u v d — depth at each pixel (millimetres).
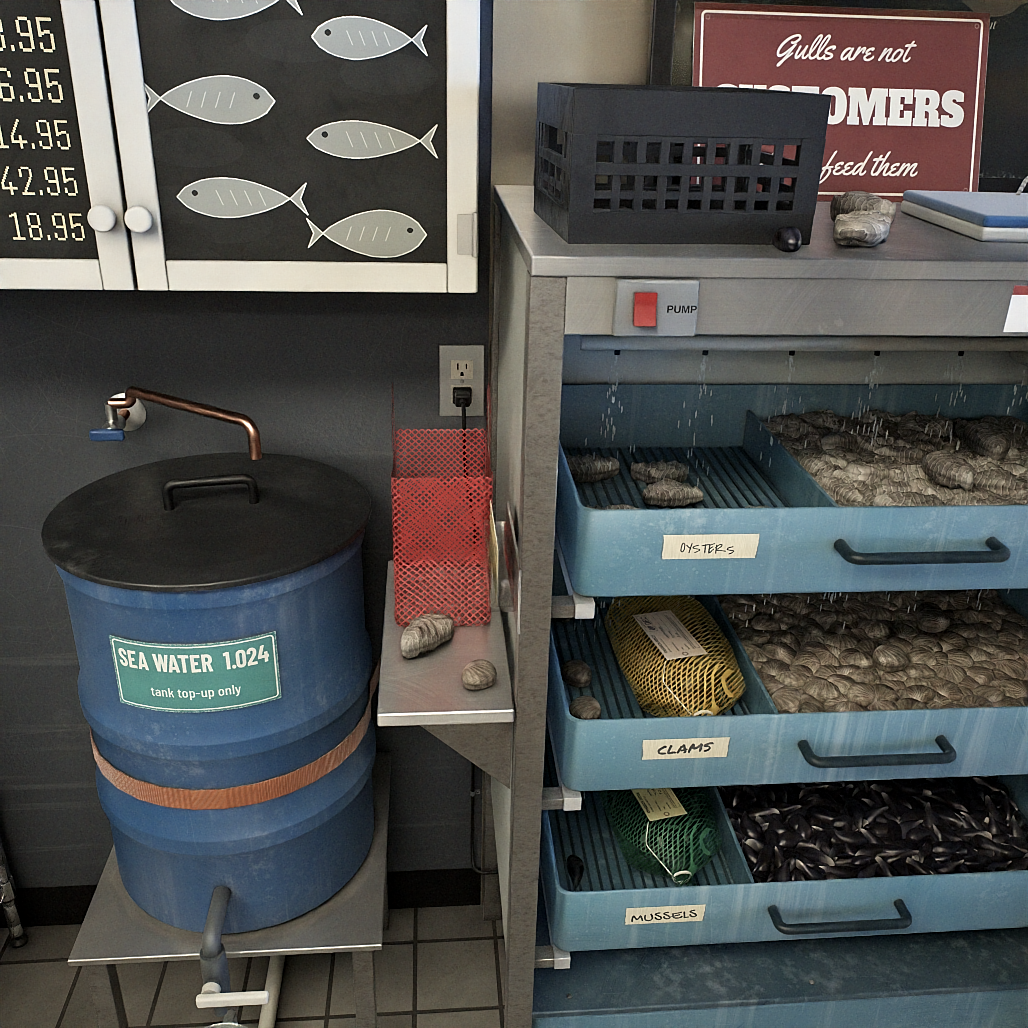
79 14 992
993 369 1570
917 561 1079
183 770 1272
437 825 1889
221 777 1281
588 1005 1400
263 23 1015
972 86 1310
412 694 1141
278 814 1336
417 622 1225
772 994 1425
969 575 1144
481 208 1412
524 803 1181
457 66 1043
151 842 1330
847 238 966
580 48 1332
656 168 942
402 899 1960
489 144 1376
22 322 1423
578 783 1224
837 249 975
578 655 1502
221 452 1533
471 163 1085
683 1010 1419
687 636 1374
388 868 1924
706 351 1315
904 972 1466
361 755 1454
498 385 1470
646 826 1477
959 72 1305
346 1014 1750
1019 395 1548
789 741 1225
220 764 1269
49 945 1866
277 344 1469
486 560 1342
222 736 1249
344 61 1036
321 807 1374
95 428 1499
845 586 1135
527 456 990
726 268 922
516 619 1081
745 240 984
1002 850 1464
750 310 947
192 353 1464
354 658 1374
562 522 1202
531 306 926
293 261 1117
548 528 1027
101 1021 1440
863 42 1288
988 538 1124
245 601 1181
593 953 1482
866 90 1298
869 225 960
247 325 1453
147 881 1387
